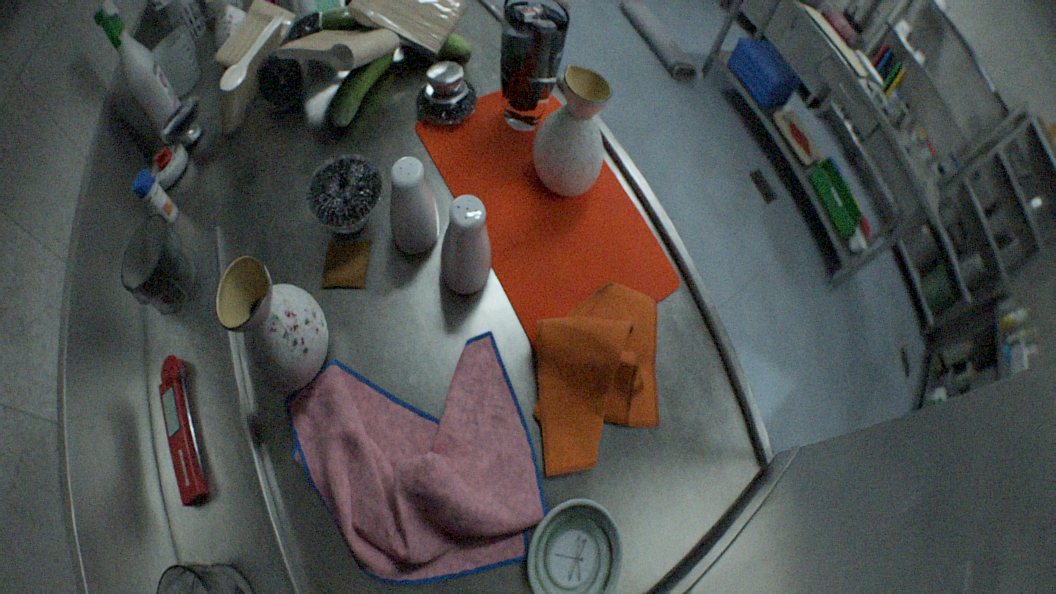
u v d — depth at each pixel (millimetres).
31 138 171
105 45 313
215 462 341
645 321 363
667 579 325
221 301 250
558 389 350
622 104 1619
